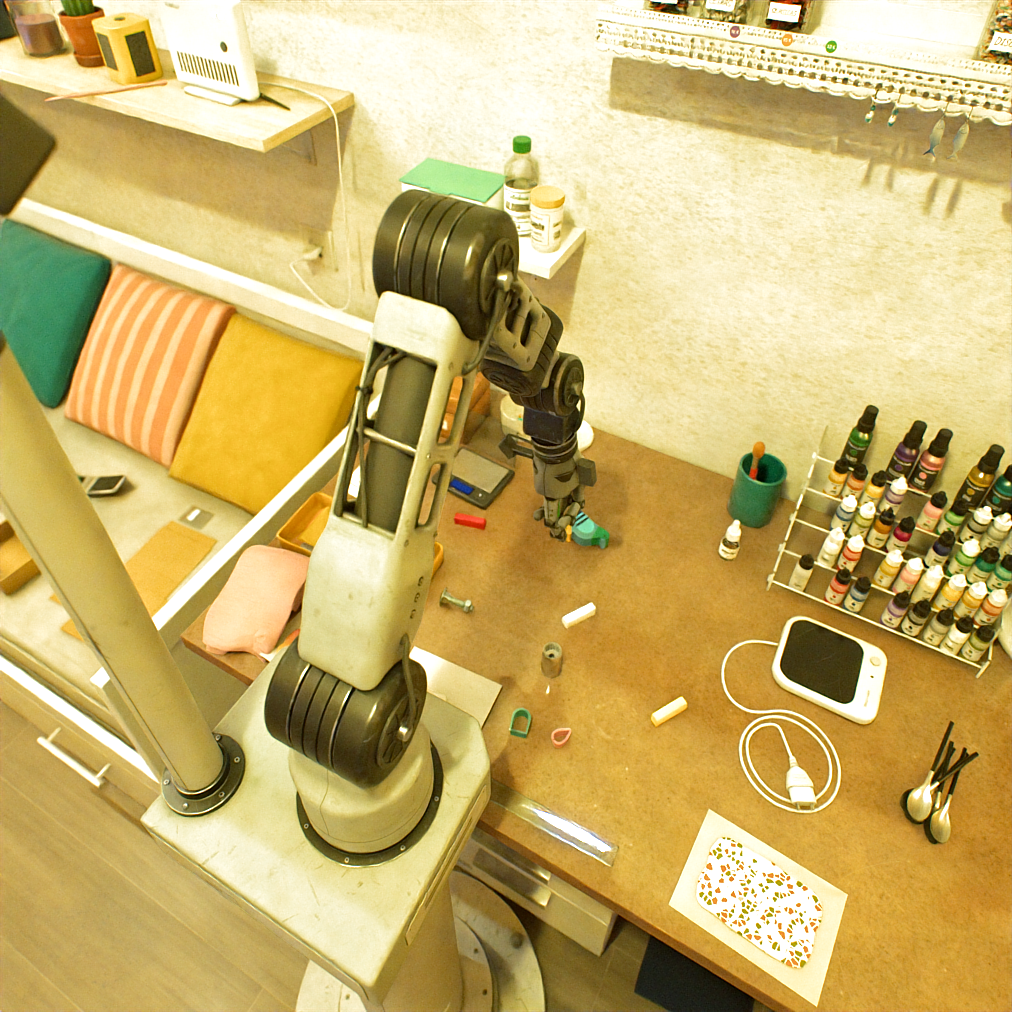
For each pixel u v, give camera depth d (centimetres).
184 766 76.3
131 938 152.9
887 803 97.5
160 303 183.2
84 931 153.8
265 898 74.3
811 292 112.1
